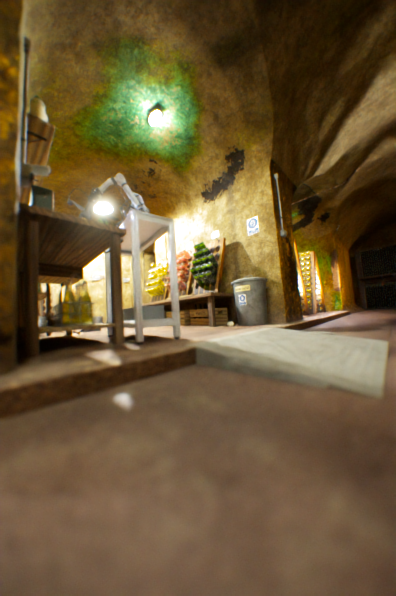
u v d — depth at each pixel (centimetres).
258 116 215.7
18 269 204.6
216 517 23.3
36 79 153.0
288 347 100.4
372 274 616.7
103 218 136.1
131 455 35.2
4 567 19.0
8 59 72.8
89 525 23.0
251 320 219.0
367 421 40.2
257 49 167.2
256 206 256.8
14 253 69.4
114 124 227.2
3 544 21.2
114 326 128.6
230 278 286.6
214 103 211.2
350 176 365.5
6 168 70.0
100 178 320.6
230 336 130.3
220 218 300.3
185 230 360.8
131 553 20.0
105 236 138.1
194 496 26.3
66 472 31.8
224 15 148.3
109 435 41.8
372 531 20.3
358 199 453.9
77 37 140.8
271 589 16.5
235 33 158.7
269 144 233.8
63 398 60.5
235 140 242.9
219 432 40.8
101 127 228.5
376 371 67.3
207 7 143.1
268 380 69.3
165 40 158.5
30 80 149.5
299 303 265.7
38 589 17.3
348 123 267.4
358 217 533.9
